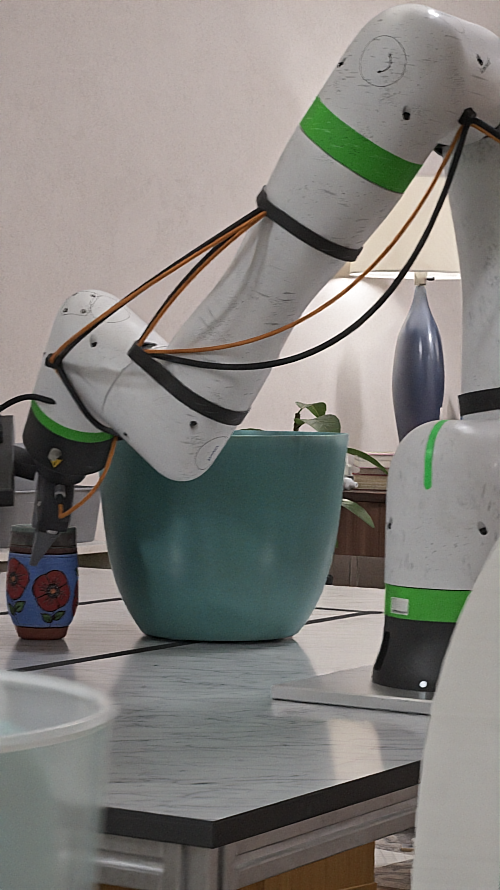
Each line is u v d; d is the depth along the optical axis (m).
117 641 2.585
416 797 1.826
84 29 5.331
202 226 5.804
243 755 1.808
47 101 5.214
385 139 2.155
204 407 2.263
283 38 6.124
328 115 2.170
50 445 2.410
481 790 1.170
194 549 2.536
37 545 2.514
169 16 5.640
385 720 2.015
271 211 2.199
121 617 2.851
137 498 2.559
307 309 6.285
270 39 6.065
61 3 5.249
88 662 2.386
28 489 4.839
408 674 2.118
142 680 2.251
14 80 5.105
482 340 2.300
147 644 2.562
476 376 2.302
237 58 5.924
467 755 1.174
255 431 2.805
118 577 2.623
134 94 5.519
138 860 1.587
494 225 2.299
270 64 6.070
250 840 1.596
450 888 1.168
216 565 2.536
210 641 2.593
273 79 6.086
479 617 1.177
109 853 1.599
